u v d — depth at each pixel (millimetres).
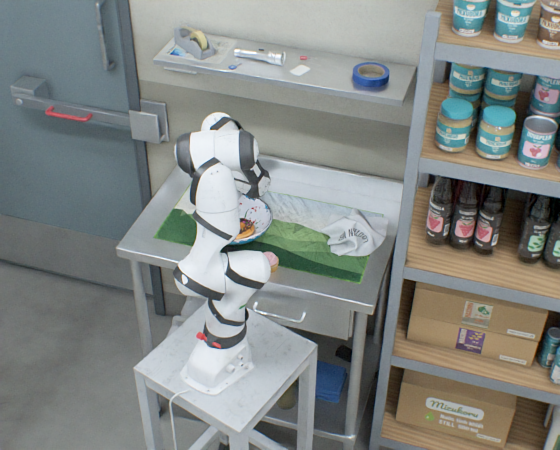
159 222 2720
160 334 3537
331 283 2502
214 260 2093
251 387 2286
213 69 2485
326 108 2710
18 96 3035
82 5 2840
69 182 3404
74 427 3150
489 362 2656
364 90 2396
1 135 3354
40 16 2923
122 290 3747
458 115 2104
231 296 2167
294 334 2446
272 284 2502
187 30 2595
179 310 3585
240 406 2233
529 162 2120
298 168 2871
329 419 2956
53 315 3616
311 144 2819
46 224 3611
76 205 3478
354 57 2557
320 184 2886
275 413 2973
